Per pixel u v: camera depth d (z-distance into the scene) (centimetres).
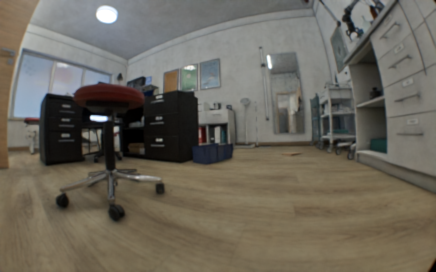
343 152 147.0
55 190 51.4
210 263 25.6
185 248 30.5
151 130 157.3
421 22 17.1
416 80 29.2
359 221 28.8
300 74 264.3
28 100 202.7
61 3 159.1
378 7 45.0
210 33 343.7
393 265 10.6
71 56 286.3
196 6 270.7
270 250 28.0
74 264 17.5
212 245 31.9
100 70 389.2
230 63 323.2
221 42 331.8
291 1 236.7
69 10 186.7
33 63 201.0
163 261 25.4
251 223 41.0
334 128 238.8
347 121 191.8
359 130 93.6
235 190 70.7
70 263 17.3
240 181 84.5
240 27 312.5
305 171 92.2
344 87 143.7
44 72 233.4
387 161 53.4
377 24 44.0
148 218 43.7
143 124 177.8
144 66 436.2
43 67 228.4
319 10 211.2
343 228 28.7
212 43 341.3
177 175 100.8
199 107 305.4
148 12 269.9
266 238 32.9
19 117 182.5
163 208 51.9
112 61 417.4
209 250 30.0
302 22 255.0
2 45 45.7
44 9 148.0
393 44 38.1
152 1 239.0
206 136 325.7
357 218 30.5
